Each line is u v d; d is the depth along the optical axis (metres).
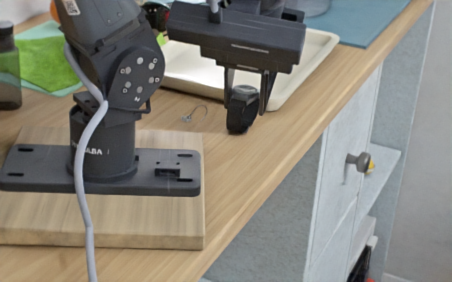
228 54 0.792
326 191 1.089
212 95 0.940
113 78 0.651
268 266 1.118
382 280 1.934
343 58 1.101
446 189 1.769
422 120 1.727
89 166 0.697
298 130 0.884
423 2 1.383
